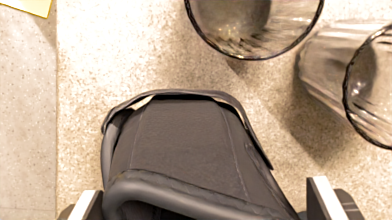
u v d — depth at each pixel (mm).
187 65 304
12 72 1194
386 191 332
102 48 300
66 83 304
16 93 1207
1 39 1172
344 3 298
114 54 301
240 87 309
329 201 145
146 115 200
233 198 151
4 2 1139
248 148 181
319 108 315
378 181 329
